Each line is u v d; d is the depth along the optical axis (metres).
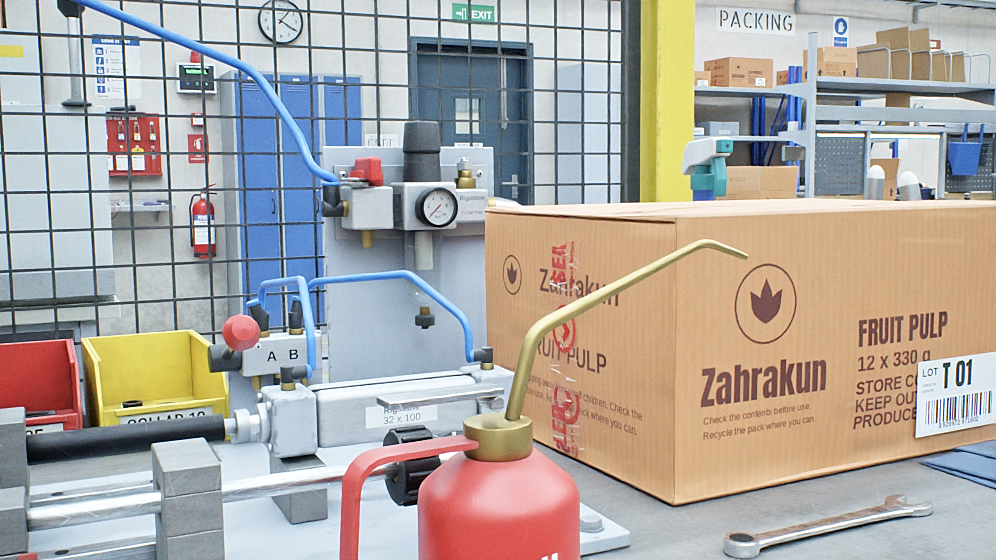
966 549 0.586
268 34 6.885
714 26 8.542
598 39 8.055
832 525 0.613
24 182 2.219
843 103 9.259
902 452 0.766
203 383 0.938
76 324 2.316
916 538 0.605
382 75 7.291
